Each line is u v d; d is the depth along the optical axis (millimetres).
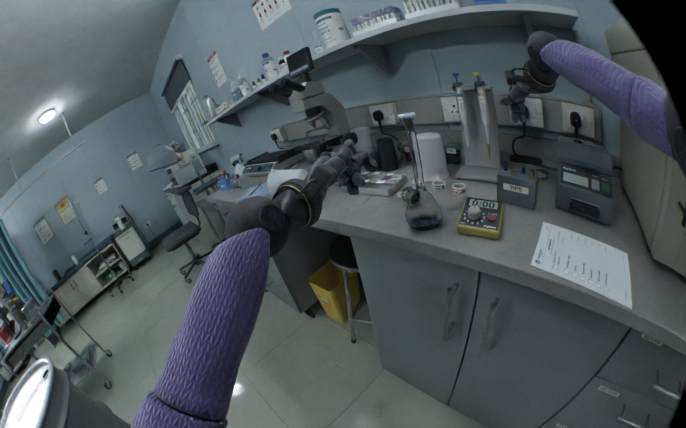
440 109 697
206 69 1676
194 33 1427
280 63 980
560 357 292
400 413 900
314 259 1431
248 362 1426
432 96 686
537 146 510
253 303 223
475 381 558
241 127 1876
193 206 2305
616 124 206
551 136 455
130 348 1912
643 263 126
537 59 159
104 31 1002
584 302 198
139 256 3512
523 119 333
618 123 196
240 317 209
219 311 200
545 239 298
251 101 1461
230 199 1154
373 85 874
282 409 1105
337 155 335
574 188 276
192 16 1277
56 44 674
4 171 1507
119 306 2743
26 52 444
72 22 597
